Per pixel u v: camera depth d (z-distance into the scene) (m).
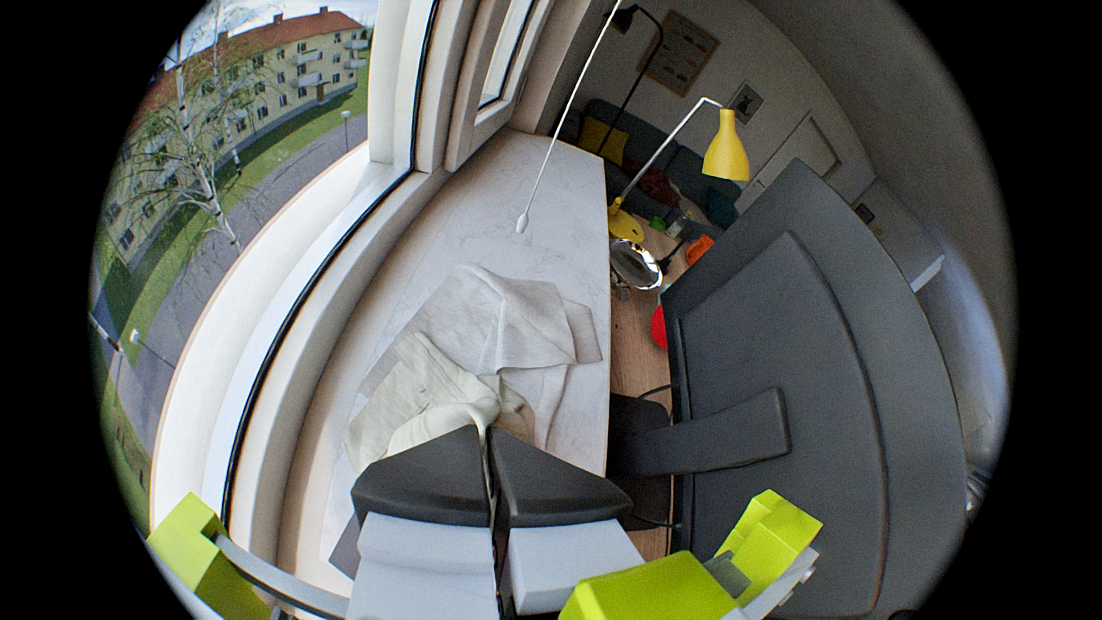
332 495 0.141
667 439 0.257
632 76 1.618
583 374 0.298
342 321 0.215
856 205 1.691
